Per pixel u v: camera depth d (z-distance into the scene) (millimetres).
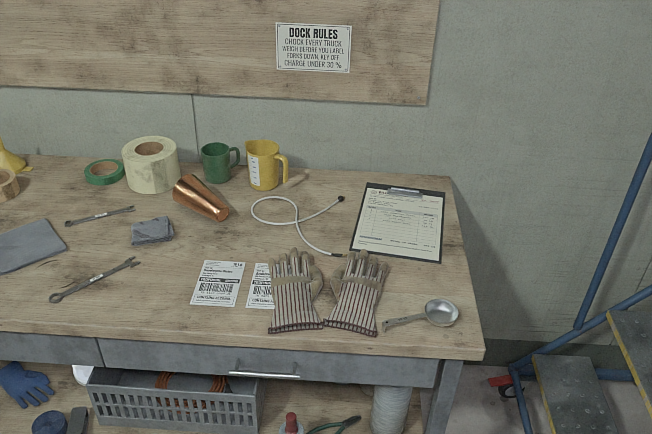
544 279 2020
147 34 1552
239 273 1372
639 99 1606
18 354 1333
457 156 1746
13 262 1365
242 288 1334
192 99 1686
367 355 1268
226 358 1299
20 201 1581
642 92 1593
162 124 1734
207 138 1755
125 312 1262
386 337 1227
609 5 1460
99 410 1773
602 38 1511
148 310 1269
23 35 1571
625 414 2139
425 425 2082
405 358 1267
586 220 1861
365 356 1270
